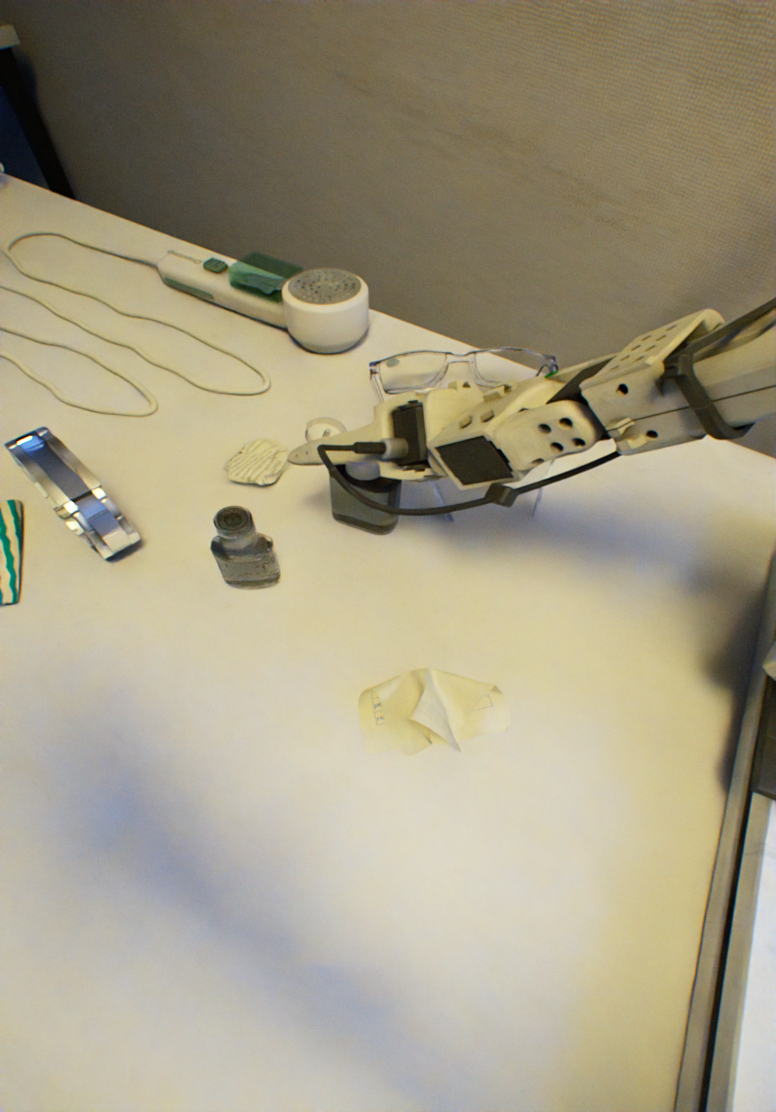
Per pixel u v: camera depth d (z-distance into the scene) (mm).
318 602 384
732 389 185
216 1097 252
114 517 364
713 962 267
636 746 334
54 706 344
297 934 283
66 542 408
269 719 341
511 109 546
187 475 442
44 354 518
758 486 442
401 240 739
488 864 300
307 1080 255
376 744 333
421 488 437
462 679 344
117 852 302
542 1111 250
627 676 357
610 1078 256
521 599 386
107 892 292
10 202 662
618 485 441
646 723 341
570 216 573
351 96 653
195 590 388
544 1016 267
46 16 940
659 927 286
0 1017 266
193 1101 251
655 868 300
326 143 719
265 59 701
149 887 293
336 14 604
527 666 360
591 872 299
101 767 325
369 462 328
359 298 481
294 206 832
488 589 390
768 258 485
